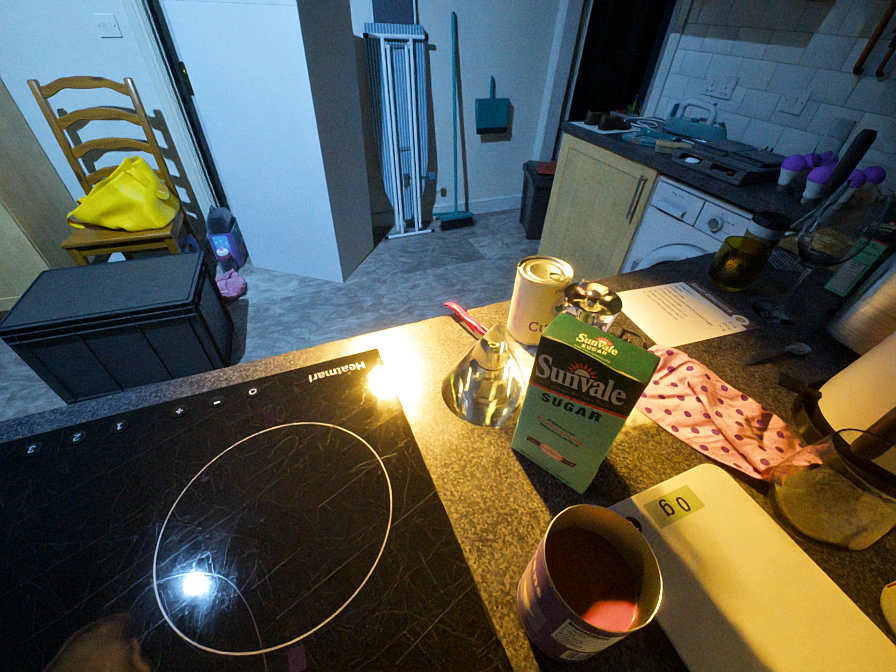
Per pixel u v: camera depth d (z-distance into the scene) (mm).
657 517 357
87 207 1626
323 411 445
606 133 1636
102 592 298
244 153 1861
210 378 482
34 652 267
